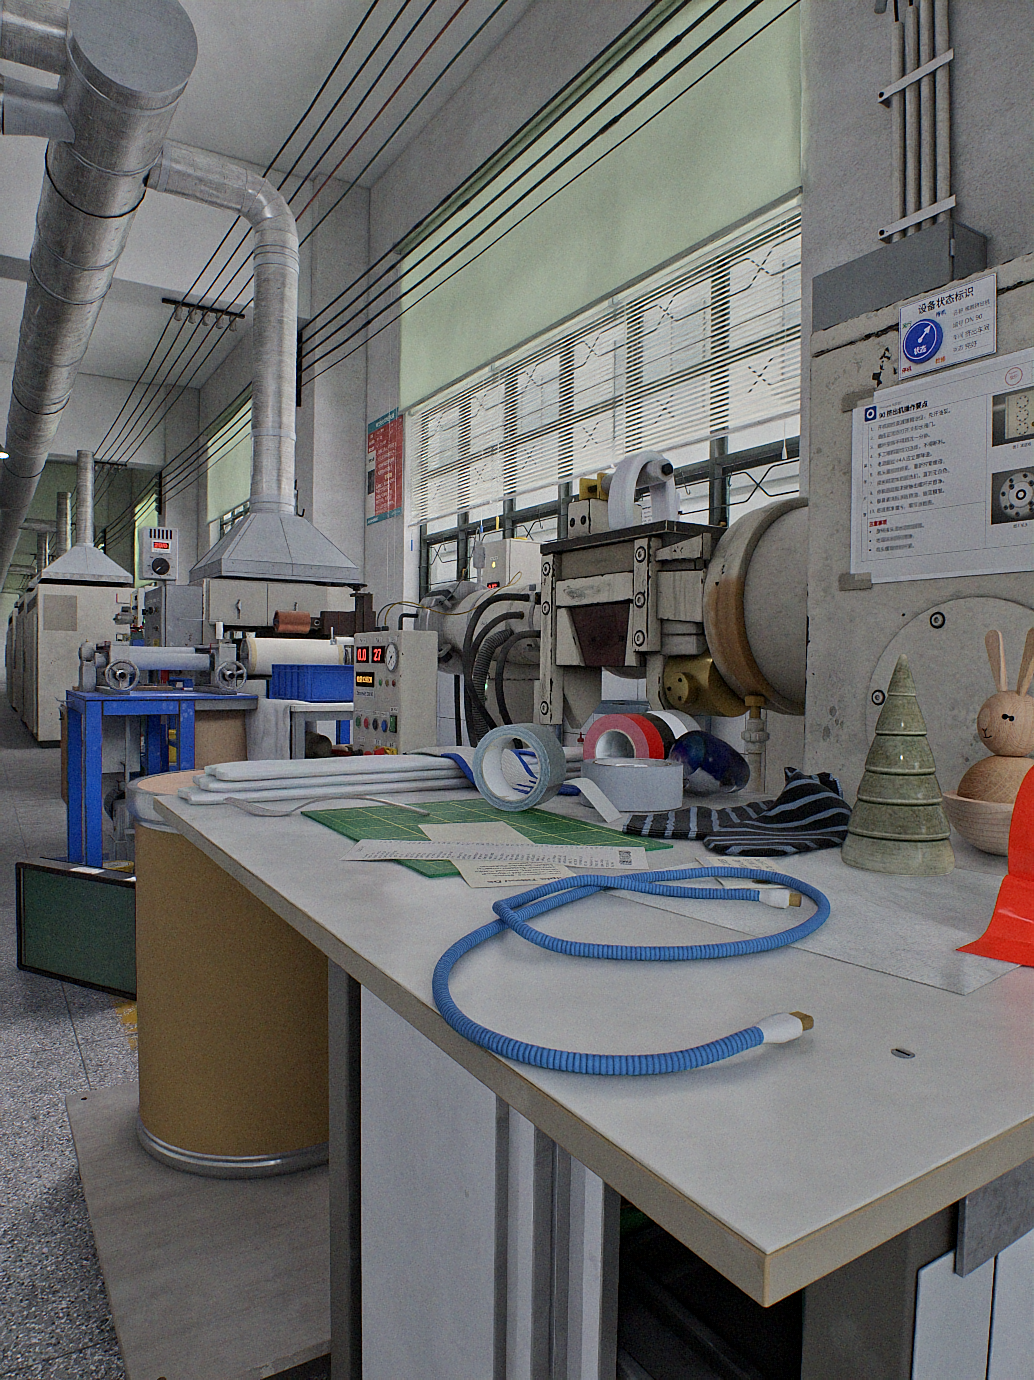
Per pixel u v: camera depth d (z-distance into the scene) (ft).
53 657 28.236
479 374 15.981
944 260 7.604
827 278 8.675
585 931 1.619
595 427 13.486
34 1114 5.390
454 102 16.688
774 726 8.486
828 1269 0.761
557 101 13.364
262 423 12.509
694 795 3.388
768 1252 0.721
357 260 20.120
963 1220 1.022
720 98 10.561
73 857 10.598
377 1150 2.389
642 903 1.812
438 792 3.379
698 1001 1.280
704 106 10.798
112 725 10.953
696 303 11.244
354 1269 2.568
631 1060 1.034
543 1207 1.734
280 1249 3.565
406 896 1.848
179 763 9.314
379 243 19.756
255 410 12.558
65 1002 7.225
